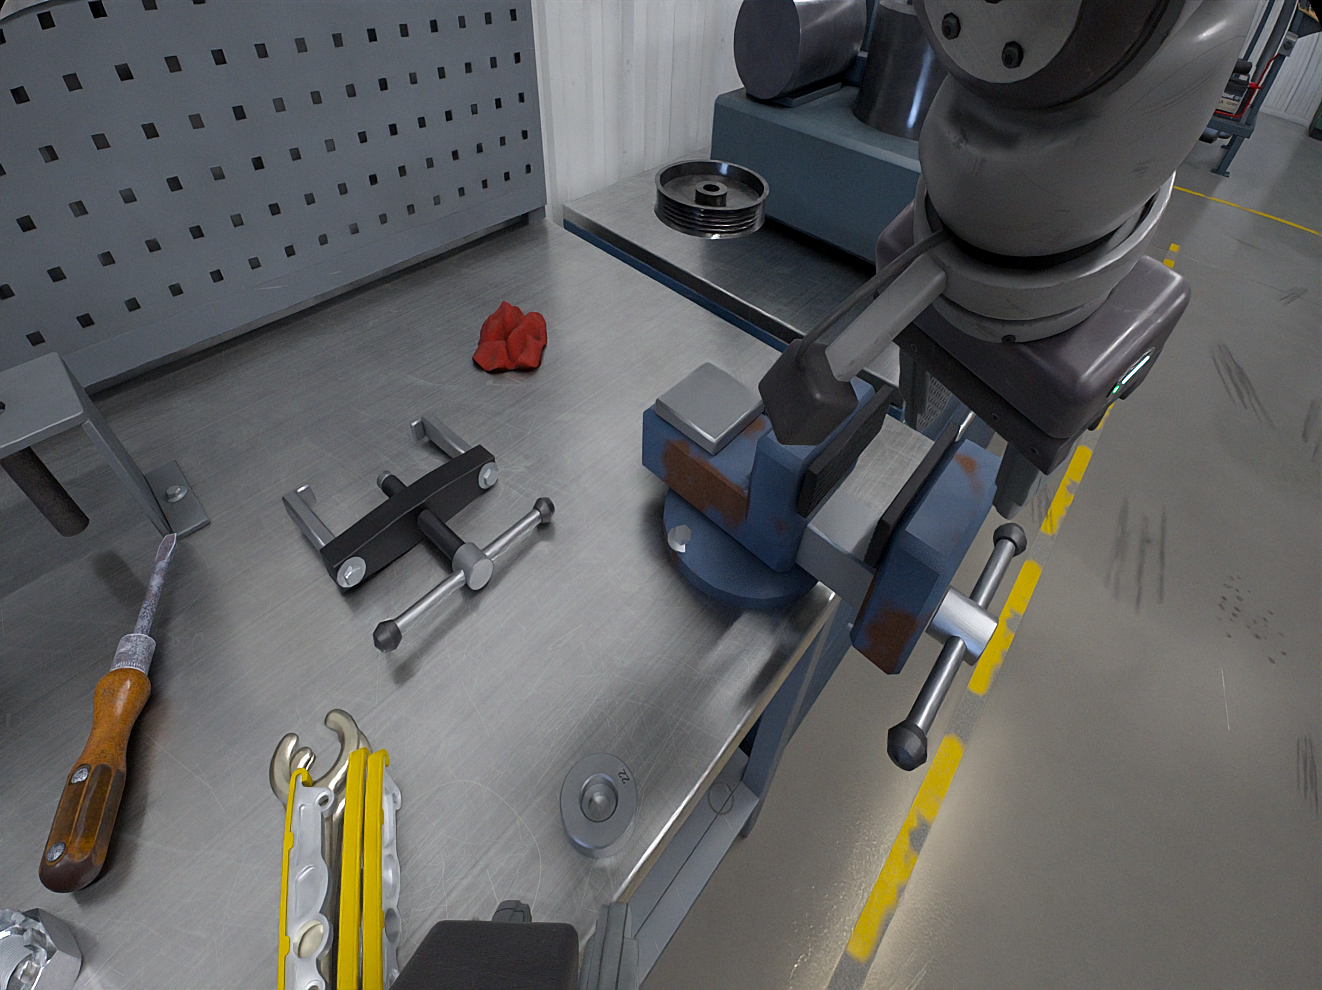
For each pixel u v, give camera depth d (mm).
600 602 432
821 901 1123
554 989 93
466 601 427
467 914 303
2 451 349
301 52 552
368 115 618
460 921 113
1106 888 1159
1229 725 1397
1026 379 189
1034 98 123
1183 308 174
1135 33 102
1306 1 3765
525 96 748
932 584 307
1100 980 1061
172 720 361
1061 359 179
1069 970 1069
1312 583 1697
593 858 322
